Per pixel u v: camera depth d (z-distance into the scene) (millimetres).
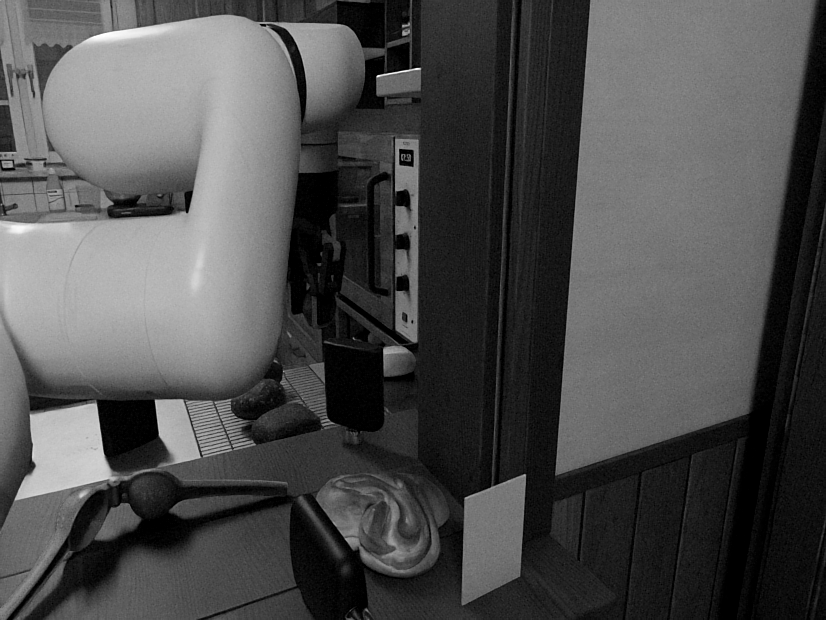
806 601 743
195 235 259
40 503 710
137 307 257
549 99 525
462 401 674
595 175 634
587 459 731
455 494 715
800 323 733
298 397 1184
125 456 973
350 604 473
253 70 302
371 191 1580
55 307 265
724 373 816
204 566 609
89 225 288
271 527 668
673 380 770
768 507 798
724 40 672
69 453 982
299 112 350
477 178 596
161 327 254
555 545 639
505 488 555
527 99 515
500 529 563
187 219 267
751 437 871
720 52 674
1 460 212
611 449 747
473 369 644
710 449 833
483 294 610
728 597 946
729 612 959
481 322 619
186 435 1039
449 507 703
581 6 518
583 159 621
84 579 591
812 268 714
